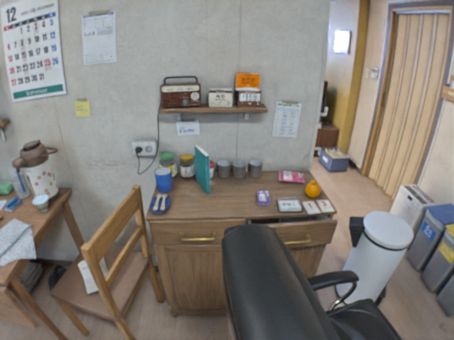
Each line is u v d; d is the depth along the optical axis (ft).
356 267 4.293
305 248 3.657
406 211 5.885
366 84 9.053
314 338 0.894
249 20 3.204
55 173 4.092
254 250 1.350
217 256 3.576
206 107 3.532
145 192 4.449
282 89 3.747
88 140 3.864
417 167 6.562
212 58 3.443
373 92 8.645
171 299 4.030
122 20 3.023
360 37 8.489
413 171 7.119
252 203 3.524
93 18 2.934
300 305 1.052
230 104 3.541
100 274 2.539
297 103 3.866
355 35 8.534
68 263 5.243
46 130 3.679
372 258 3.937
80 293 3.229
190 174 4.021
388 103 8.096
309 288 1.223
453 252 4.077
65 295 3.143
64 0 2.715
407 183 7.400
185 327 4.282
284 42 3.390
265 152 4.254
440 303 4.222
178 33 3.218
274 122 3.998
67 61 3.190
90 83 3.416
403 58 6.958
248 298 1.103
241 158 4.274
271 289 1.115
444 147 5.428
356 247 4.333
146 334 4.062
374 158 9.243
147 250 3.957
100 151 3.983
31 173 3.319
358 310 2.786
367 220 4.189
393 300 4.622
